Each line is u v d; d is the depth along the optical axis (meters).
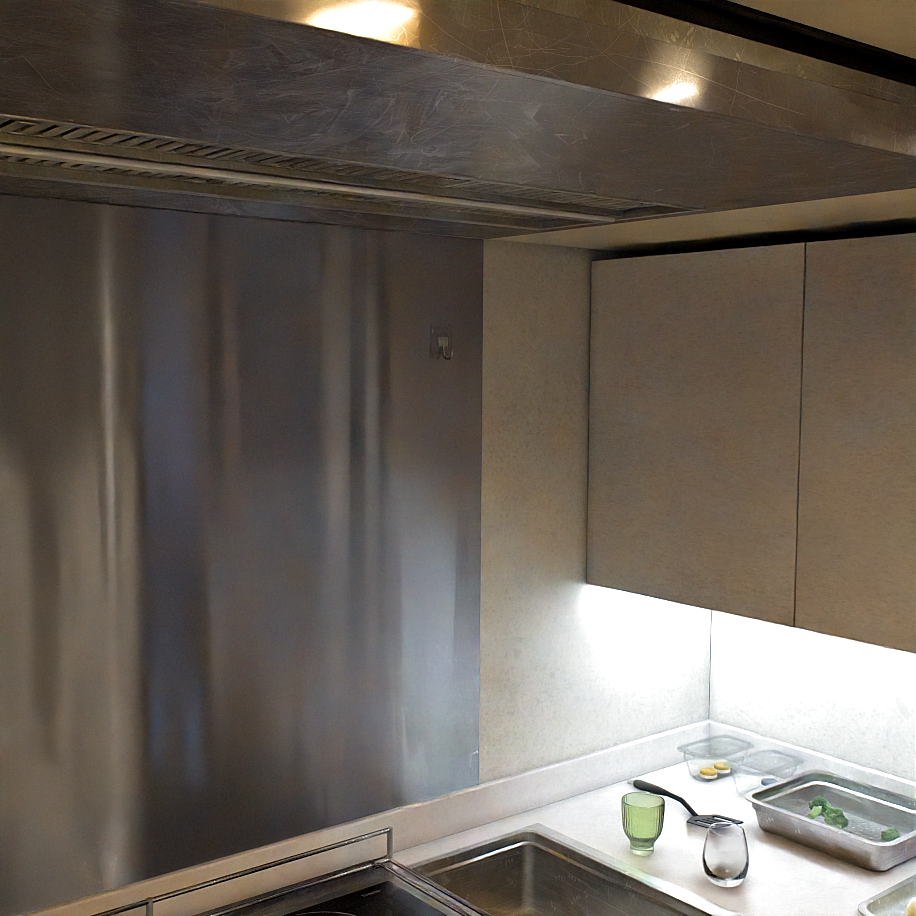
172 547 1.889
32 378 1.731
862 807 2.388
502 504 2.332
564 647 2.468
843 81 1.247
